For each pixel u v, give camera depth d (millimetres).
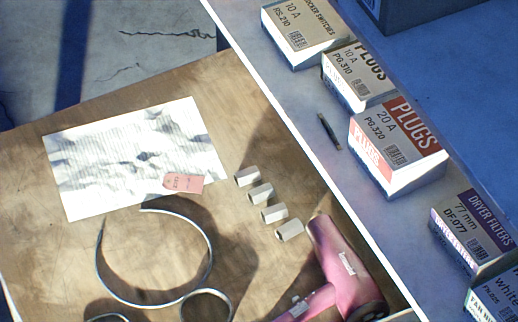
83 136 2186
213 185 2116
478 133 1135
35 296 1970
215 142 2177
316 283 1989
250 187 2114
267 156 2157
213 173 2133
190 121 2208
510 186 1096
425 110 1153
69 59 3501
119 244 2037
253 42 1621
